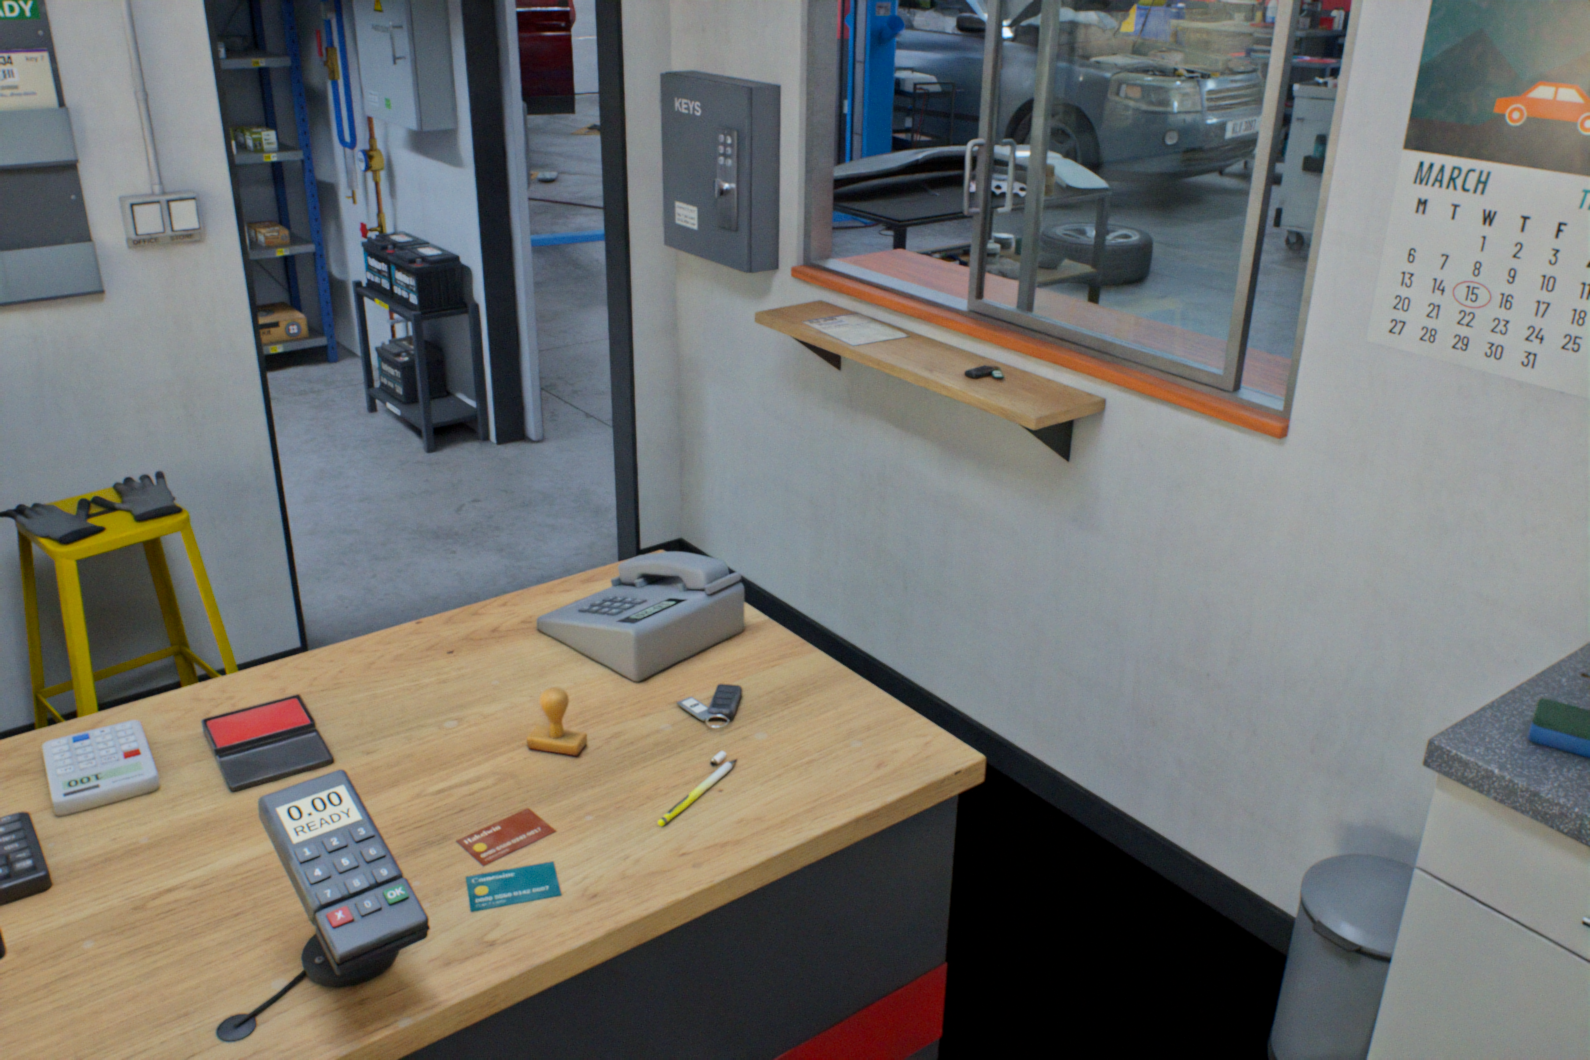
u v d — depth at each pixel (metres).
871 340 2.998
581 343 6.282
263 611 3.405
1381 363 2.200
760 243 3.364
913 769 1.517
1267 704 2.544
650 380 3.884
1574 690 1.799
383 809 1.432
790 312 3.208
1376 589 2.305
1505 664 2.155
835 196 5.390
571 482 4.752
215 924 1.267
